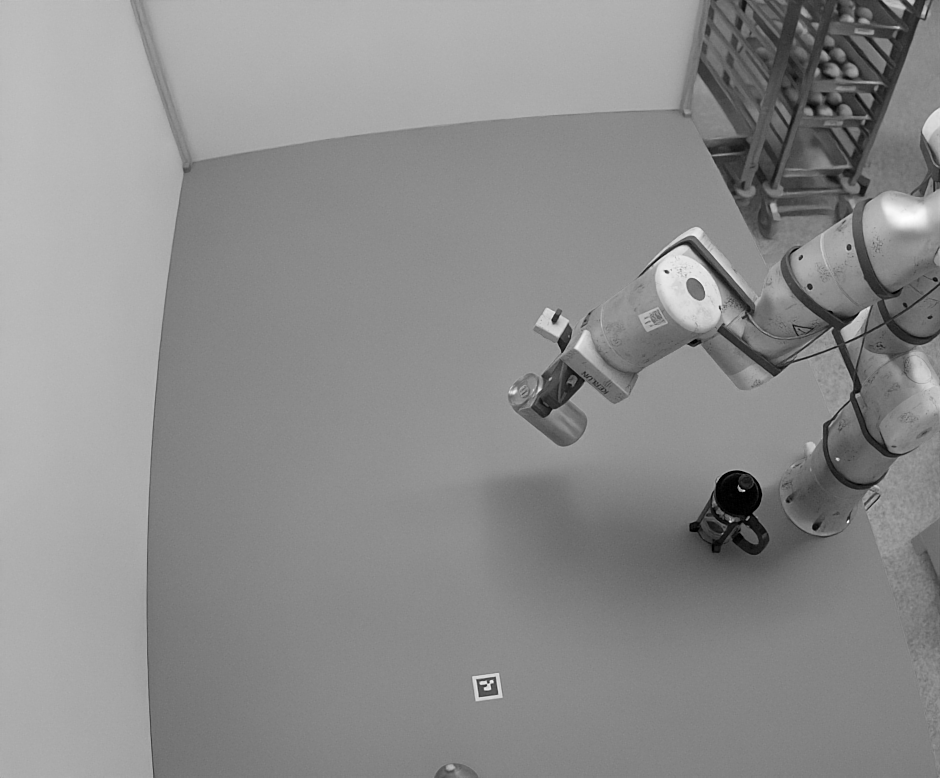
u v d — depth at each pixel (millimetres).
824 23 2005
